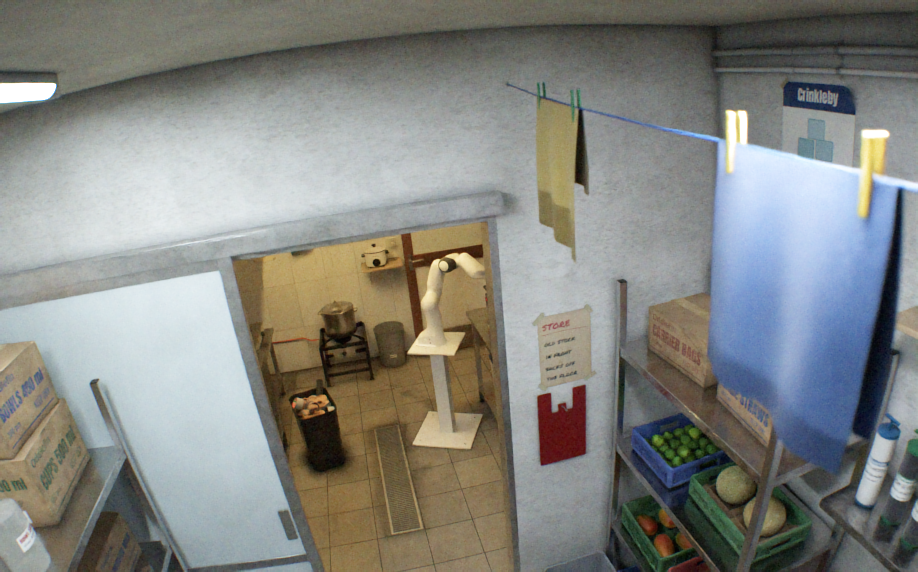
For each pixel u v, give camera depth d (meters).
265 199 1.622
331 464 3.798
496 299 1.904
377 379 5.026
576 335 2.024
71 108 1.387
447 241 5.109
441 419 4.094
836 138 1.364
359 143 1.638
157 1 0.600
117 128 1.444
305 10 0.897
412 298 5.184
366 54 1.560
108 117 1.427
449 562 2.910
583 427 2.161
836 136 1.362
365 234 1.729
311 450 3.703
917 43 1.014
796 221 0.454
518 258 1.876
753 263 0.521
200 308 1.630
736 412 1.503
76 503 1.330
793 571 1.724
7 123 1.339
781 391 0.490
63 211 1.470
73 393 1.603
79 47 0.752
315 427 3.642
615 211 1.907
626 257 1.974
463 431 4.122
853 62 1.236
